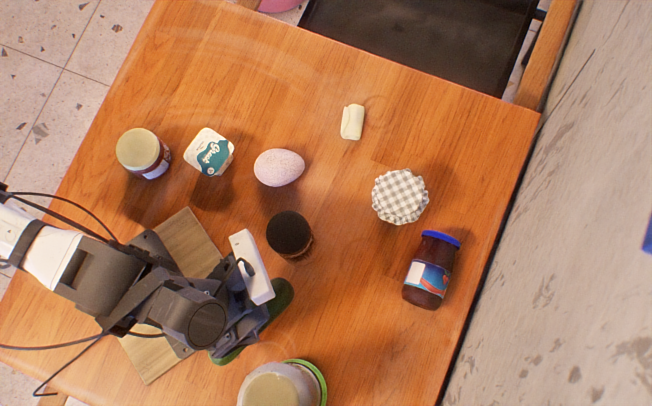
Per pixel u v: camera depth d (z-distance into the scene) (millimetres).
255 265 777
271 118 1072
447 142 1044
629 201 400
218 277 830
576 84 854
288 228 890
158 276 711
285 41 1102
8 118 1917
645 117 439
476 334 872
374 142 1052
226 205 1042
